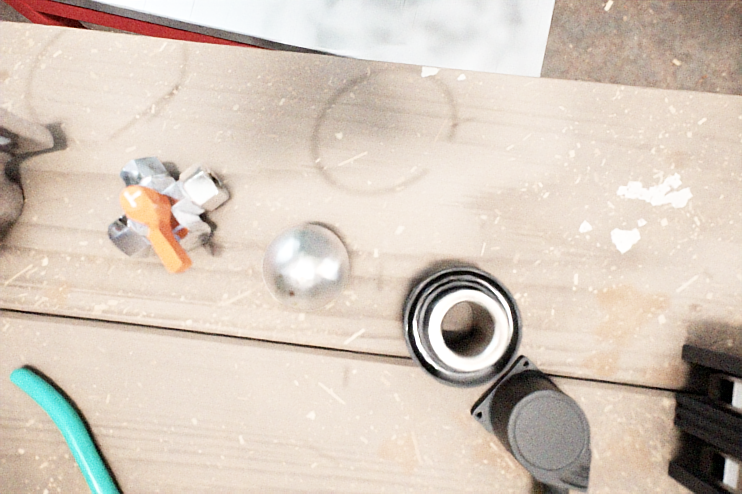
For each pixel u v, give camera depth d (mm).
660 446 176
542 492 162
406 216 188
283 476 176
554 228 186
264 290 185
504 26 314
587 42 1103
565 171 189
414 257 186
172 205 167
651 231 186
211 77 197
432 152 191
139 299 185
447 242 186
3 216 182
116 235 165
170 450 178
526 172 189
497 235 186
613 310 182
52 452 179
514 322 160
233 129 194
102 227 189
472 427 177
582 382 181
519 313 158
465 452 176
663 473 175
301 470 176
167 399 180
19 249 189
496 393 173
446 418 178
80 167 192
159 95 196
